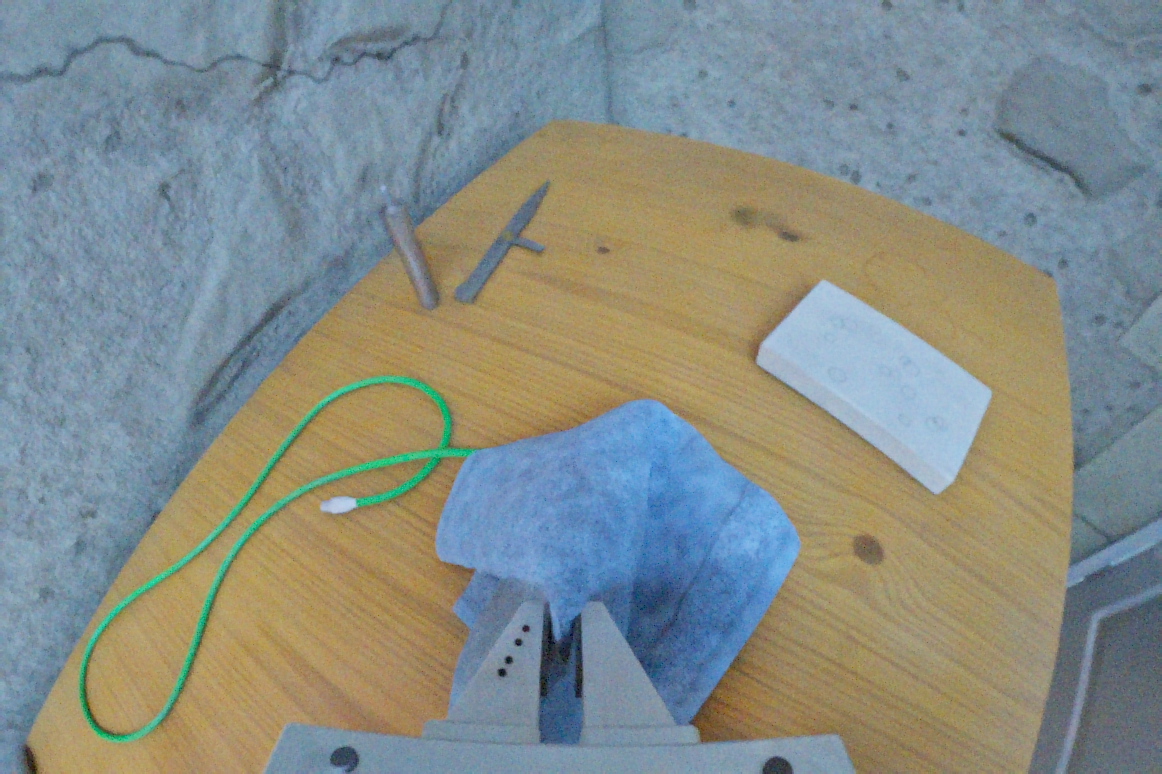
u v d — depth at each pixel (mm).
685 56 496
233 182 297
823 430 275
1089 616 626
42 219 199
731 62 469
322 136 332
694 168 411
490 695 128
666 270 353
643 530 195
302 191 350
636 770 86
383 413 344
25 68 136
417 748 94
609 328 337
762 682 228
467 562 250
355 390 360
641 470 201
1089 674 574
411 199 451
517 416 320
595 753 90
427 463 311
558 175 439
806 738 86
